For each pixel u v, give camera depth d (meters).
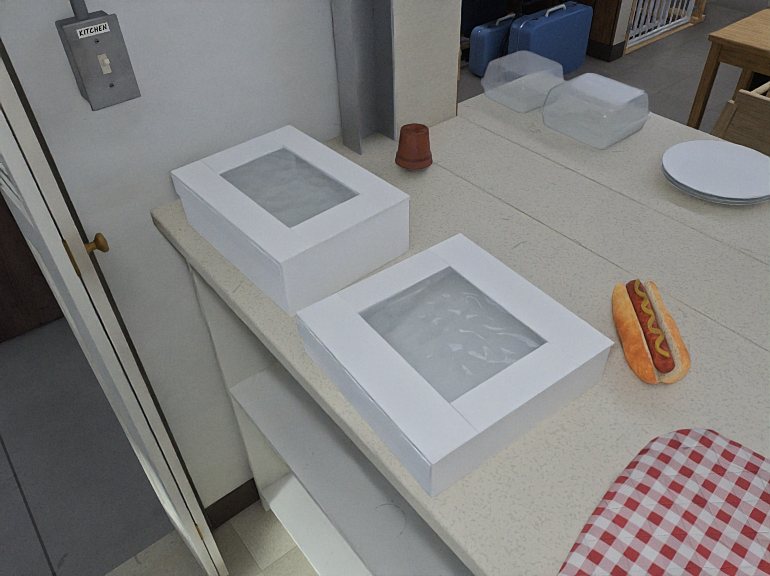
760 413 0.677
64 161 0.914
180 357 1.246
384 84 1.112
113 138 0.942
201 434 1.400
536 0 3.432
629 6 3.609
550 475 0.630
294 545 1.571
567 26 3.435
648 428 0.668
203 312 1.173
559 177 1.049
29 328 2.174
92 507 1.670
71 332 2.177
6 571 1.547
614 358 0.743
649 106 3.312
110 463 1.771
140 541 1.593
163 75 0.942
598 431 0.667
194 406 1.341
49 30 0.818
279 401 1.283
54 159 0.904
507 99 1.279
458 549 0.587
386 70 1.089
